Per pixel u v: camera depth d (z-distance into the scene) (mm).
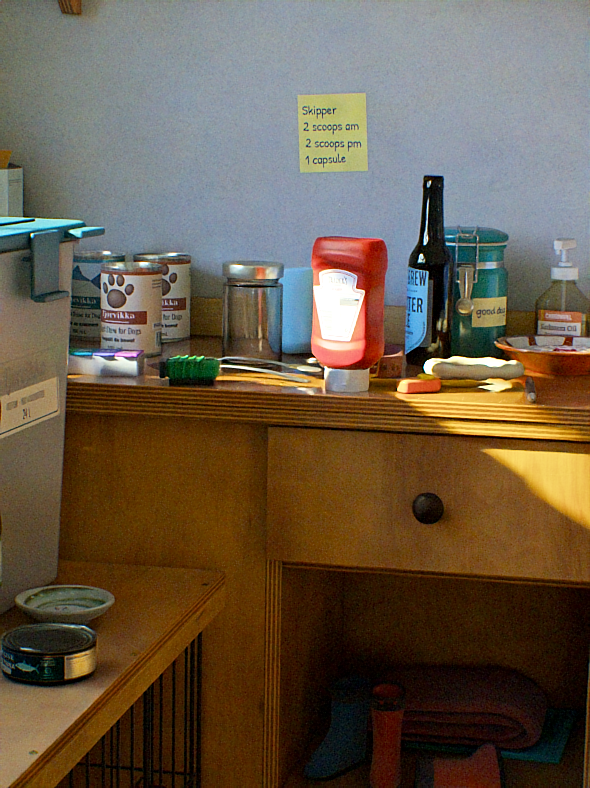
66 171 2503
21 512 1848
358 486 2027
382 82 2397
